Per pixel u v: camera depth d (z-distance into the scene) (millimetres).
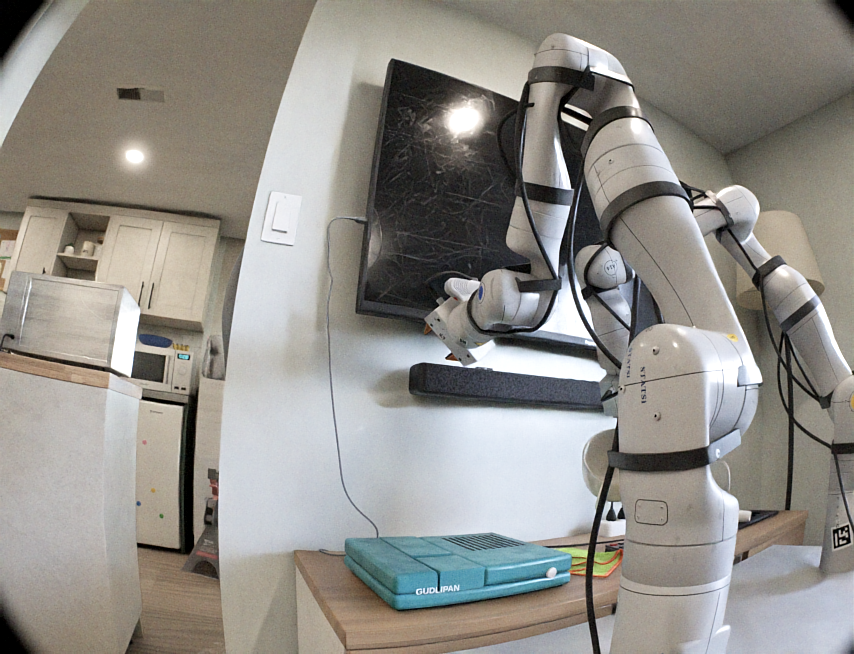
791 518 902
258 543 789
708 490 261
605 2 1154
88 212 2409
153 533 2071
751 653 322
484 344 758
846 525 477
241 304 861
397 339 986
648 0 1099
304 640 692
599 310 753
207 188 2450
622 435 336
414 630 474
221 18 1226
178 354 2485
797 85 1239
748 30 1077
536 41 1392
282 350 882
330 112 1013
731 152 1817
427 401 990
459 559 620
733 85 1382
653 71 1435
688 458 268
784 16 938
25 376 800
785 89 1290
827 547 503
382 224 923
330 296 942
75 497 813
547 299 601
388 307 899
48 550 739
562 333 1064
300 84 992
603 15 1214
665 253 370
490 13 1280
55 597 711
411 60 1144
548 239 566
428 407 988
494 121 1105
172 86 1544
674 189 366
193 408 2705
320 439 882
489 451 1029
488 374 974
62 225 2312
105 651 735
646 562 278
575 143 1220
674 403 285
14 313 858
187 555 2147
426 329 916
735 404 287
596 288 756
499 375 984
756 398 298
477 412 1034
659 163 382
